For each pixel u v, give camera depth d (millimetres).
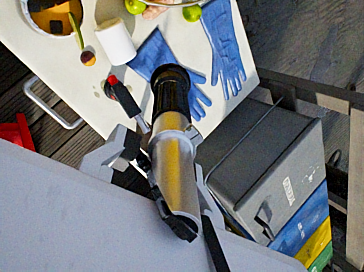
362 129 712
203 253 101
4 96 891
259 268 116
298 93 835
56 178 82
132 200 96
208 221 114
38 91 945
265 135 811
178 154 117
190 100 676
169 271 87
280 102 918
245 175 754
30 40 430
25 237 67
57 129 1041
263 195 741
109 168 108
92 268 72
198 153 901
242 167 776
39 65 452
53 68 467
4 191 70
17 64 874
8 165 75
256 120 869
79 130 1099
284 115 825
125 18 502
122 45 463
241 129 876
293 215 971
